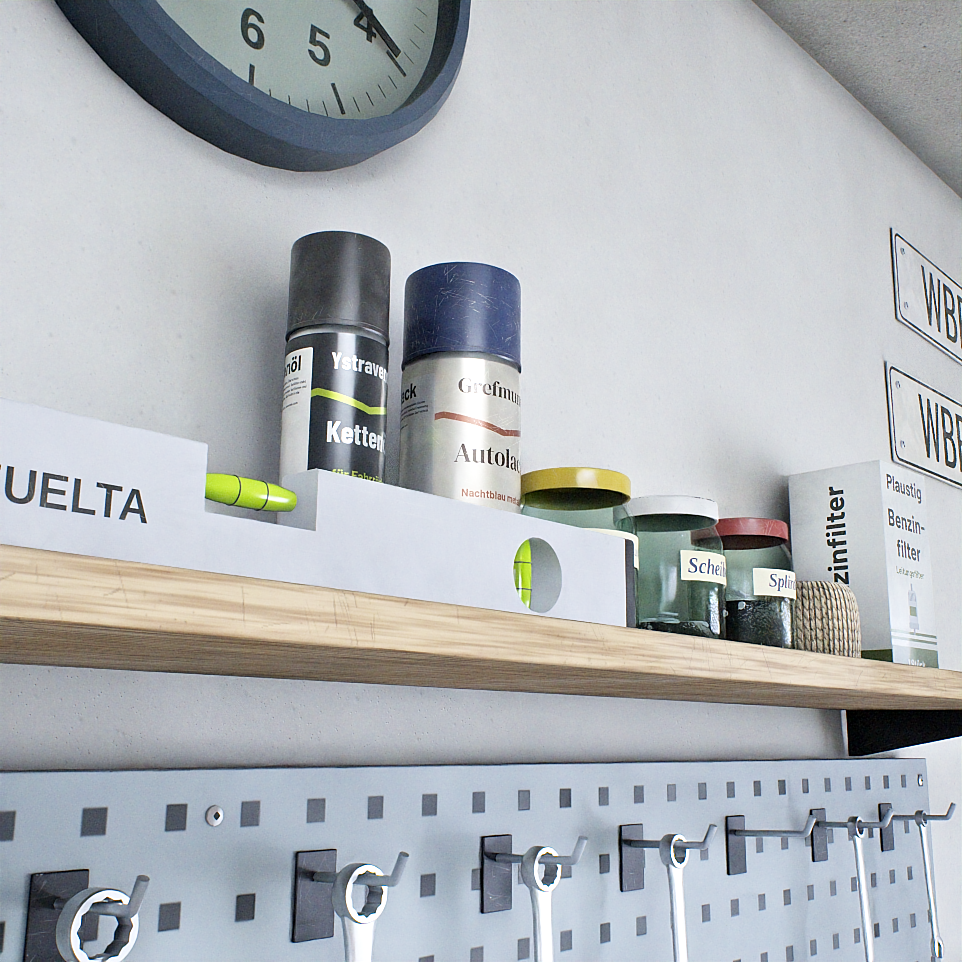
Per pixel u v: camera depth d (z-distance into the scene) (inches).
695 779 30.53
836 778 36.58
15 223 19.35
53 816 17.35
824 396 42.36
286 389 21.22
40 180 19.81
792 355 40.85
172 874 18.69
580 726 28.82
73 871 17.39
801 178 43.59
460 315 22.97
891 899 38.30
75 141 20.43
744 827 31.88
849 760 37.44
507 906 24.35
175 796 18.94
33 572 10.90
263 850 20.07
